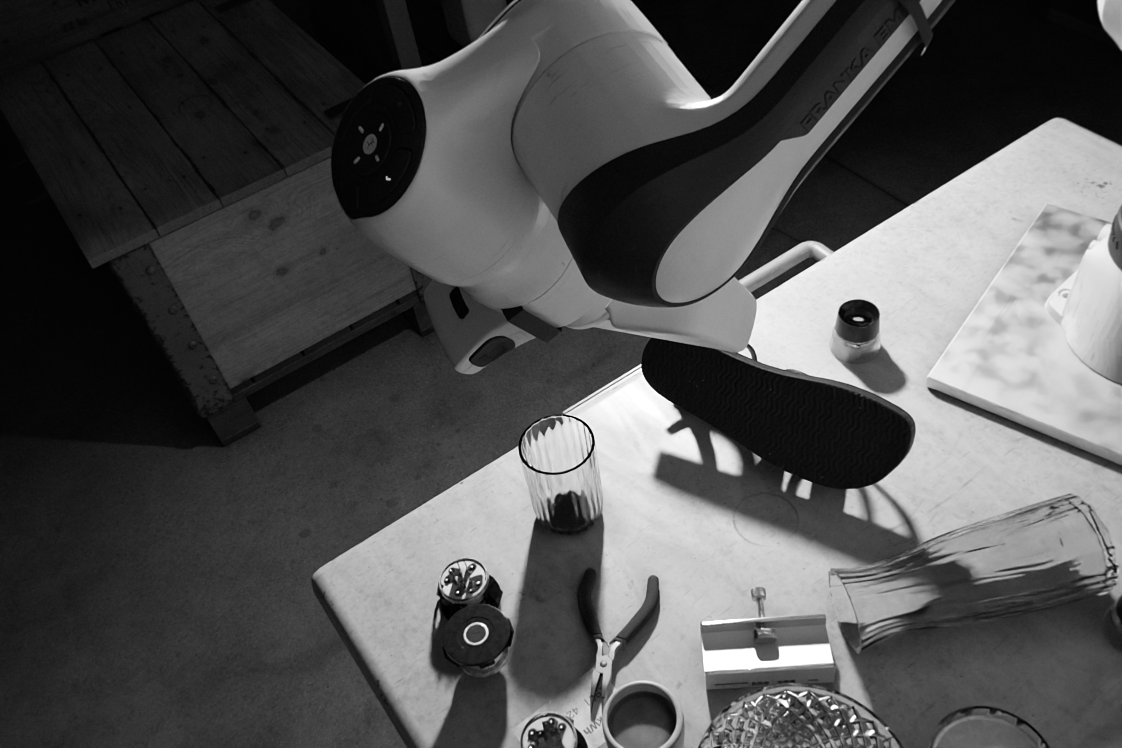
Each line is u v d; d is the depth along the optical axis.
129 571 2.019
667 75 0.471
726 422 0.919
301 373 2.336
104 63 2.257
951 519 0.881
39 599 1.999
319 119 1.998
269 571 1.979
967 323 1.011
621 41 0.480
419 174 0.470
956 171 2.540
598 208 0.450
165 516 2.101
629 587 0.874
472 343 0.618
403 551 0.927
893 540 0.874
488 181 0.499
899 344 1.023
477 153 0.491
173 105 2.099
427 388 2.257
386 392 2.263
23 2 2.235
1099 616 0.806
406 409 2.222
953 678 0.787
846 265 1.109
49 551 2.076
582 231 0.460
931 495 0.900
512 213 0.518
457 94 0.478
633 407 1.009
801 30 0.433
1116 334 0.920
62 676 1.877
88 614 1.962
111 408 2.333
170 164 1.952
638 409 1.007
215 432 2.244
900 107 2.747
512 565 0.903
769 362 1.028
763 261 2.404
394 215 0.481
